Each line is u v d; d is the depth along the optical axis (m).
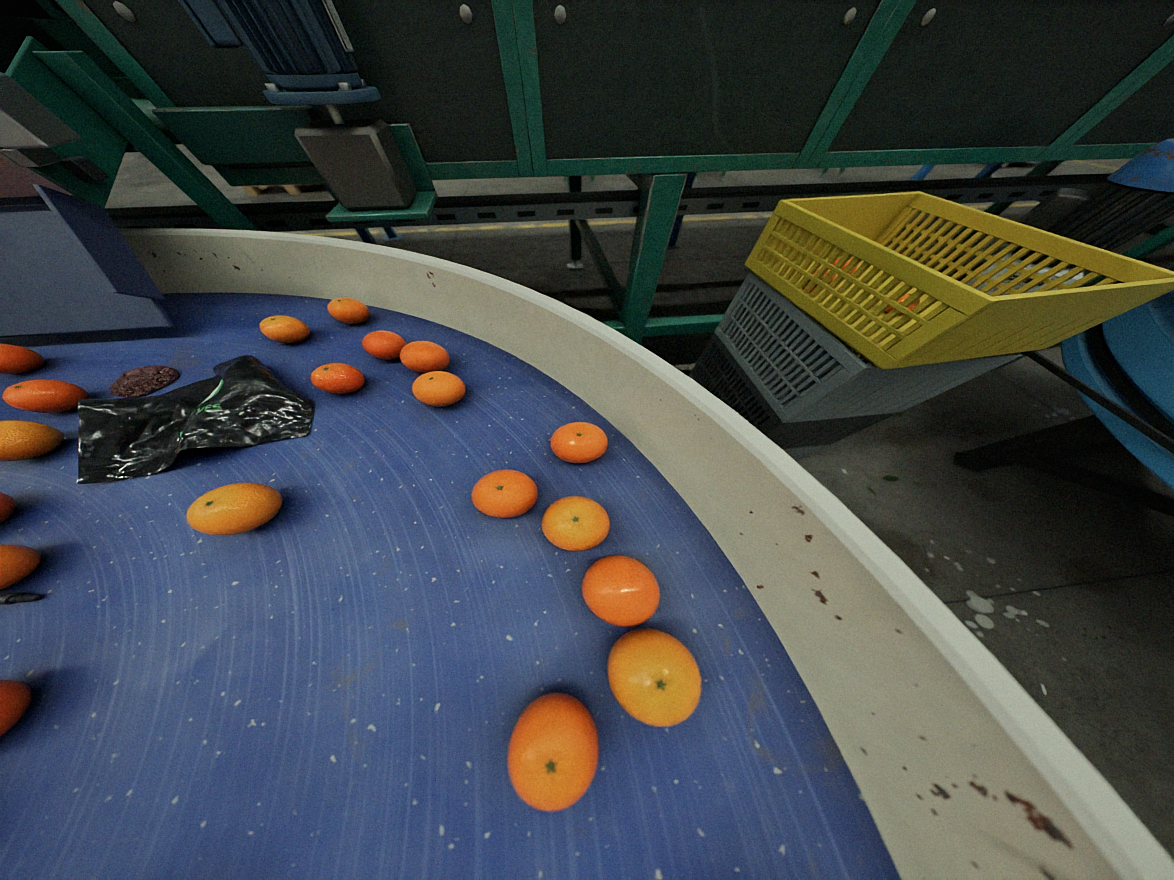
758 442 0.250
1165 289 0.424
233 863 0.187
